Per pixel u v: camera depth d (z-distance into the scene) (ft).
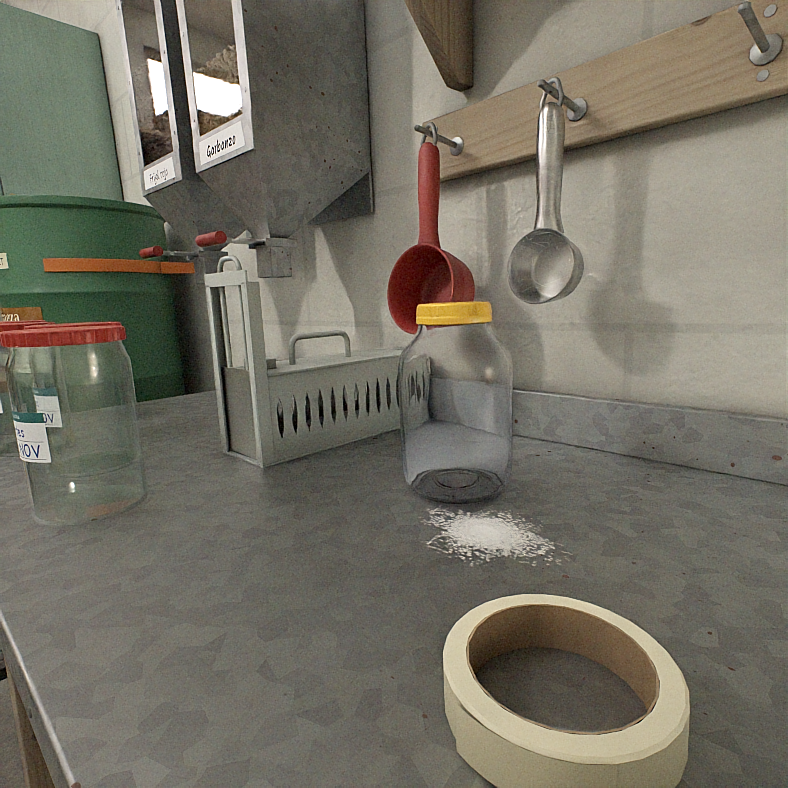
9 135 4.416
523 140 1.946
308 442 2.036
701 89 1.536
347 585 1.103
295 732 0.740
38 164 4.567
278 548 1.280
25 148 4.496
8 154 4.422
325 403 2.075
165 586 1.132
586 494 1.542
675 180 1.688
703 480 1.622
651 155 1.726
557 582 1.086
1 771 4.023
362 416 2.224
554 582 1.086
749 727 0.727
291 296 3.328
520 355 2.193
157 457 2.088
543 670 0.839
